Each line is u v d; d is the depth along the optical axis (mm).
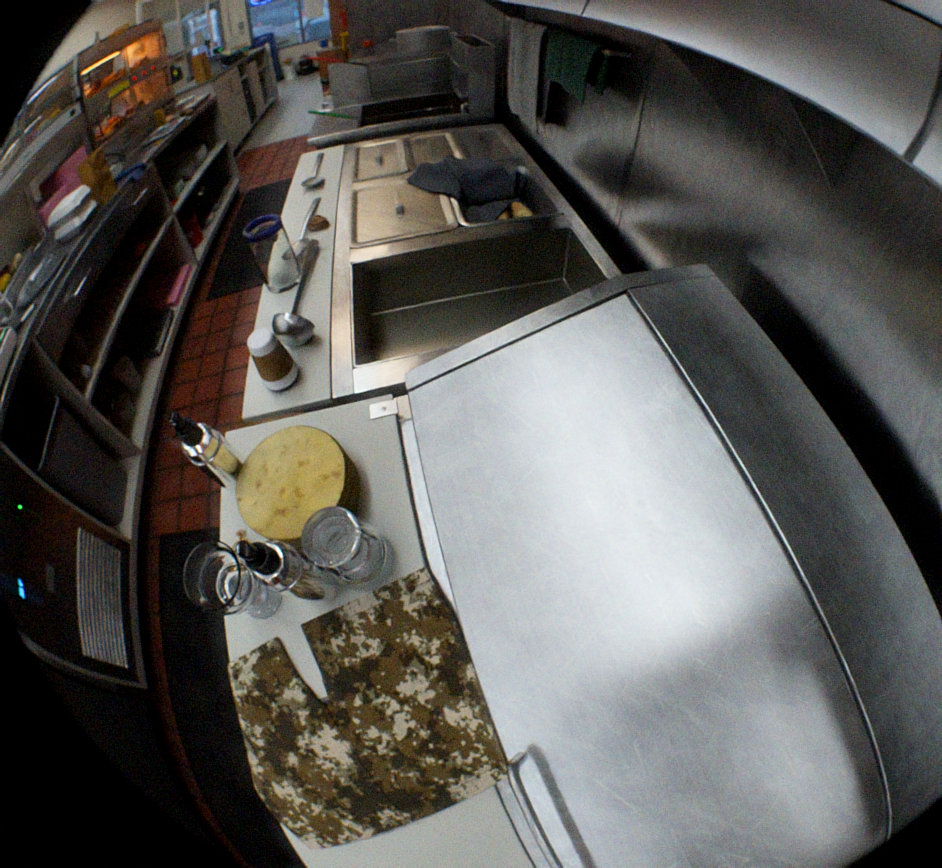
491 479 444
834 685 245
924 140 95
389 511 469
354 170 1110
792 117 397
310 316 721
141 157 1377
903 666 238
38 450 785
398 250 861
